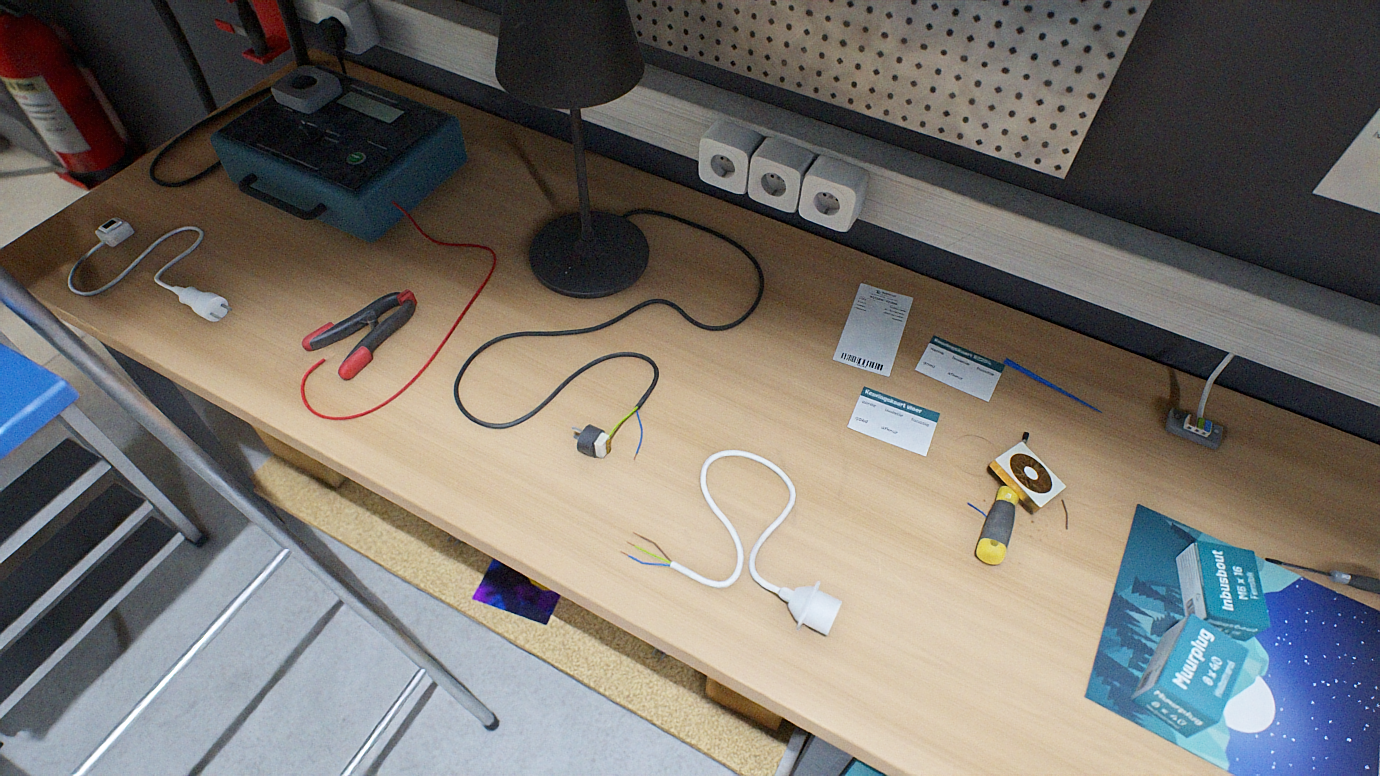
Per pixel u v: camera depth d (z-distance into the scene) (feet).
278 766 5.300
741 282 3.954
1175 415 3.489
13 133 8.792
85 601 5.188
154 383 4.773
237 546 6.223
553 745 5.423
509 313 3.791
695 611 2.944
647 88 3.871
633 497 3.220
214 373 3.533
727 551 3.090
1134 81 2.988
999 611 2.975
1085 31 2.875
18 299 2.738
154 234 4.044
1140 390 3.616
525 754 5.384
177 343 3.629
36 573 4.536
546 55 2.911
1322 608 3.005
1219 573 2.906
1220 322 3.288
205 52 5.845
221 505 6.430
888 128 3.616
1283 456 3.423
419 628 5.877
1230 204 3.134
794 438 3.411
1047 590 3.030
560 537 3.106
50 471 4.107
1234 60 2.787
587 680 5.106
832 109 3.685
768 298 3.894
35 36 6.302
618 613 2.933
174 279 3.863
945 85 3.265
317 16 4.656
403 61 4.873
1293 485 3.338
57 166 8.854
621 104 4.013
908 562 3.083
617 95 3.071
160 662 5.681
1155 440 3.455
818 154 3.656
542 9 2.817
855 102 3.514
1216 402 3.587
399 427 3.390
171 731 5.411
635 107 3.983
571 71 2.944
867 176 3.590
